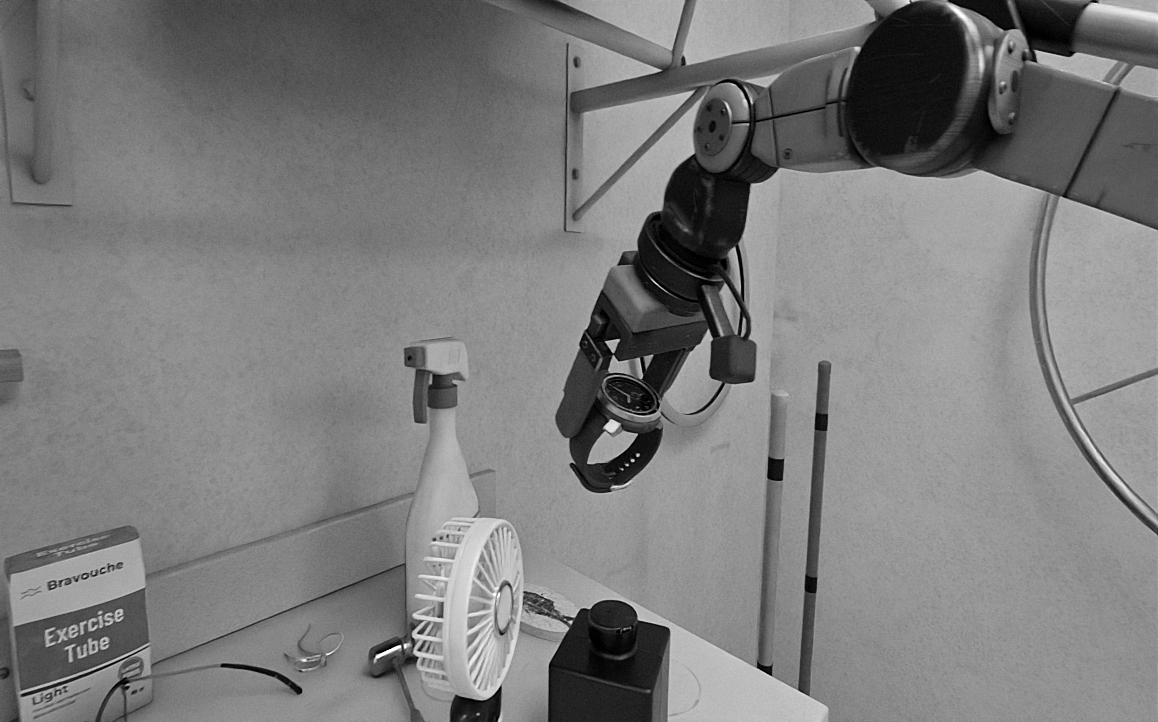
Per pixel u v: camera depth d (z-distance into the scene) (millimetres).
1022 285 1212
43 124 478
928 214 1320
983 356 1268
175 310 613
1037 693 1244
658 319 355
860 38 666
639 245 355
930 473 1355
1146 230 1080
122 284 580
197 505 644
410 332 811
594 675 451
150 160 587
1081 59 1125
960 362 1298
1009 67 215
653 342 370
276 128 667
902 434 1390
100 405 576
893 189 1366
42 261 537
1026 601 1246
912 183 1338
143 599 547
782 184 1547
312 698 570
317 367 724
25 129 517
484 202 880
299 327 704
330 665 615
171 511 627
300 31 676
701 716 558
